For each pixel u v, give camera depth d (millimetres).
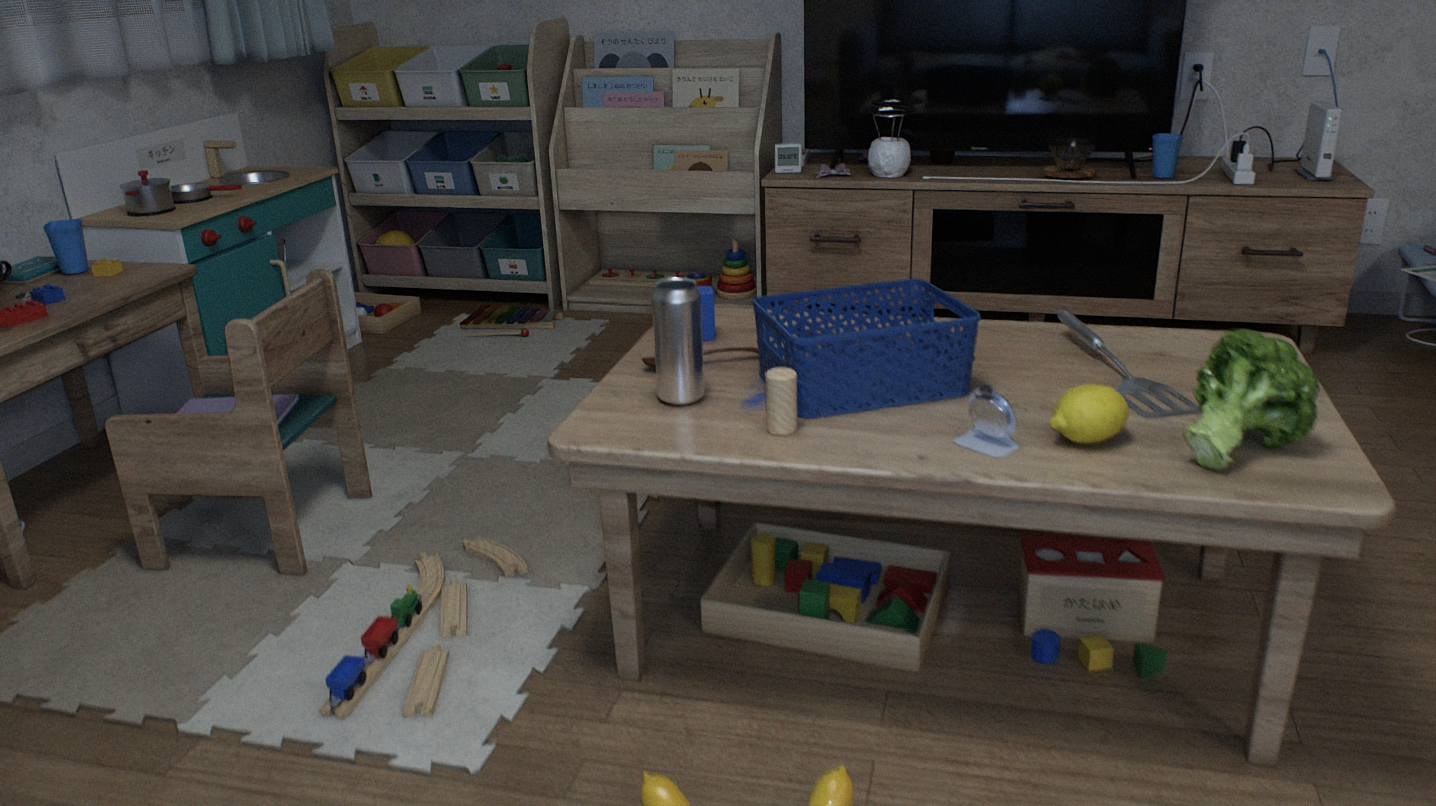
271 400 1809
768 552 1814
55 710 1605
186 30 2760
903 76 2827
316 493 2215
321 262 2991
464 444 2408
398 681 1636
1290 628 1337
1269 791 1378
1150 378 1578
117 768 1493
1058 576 1652
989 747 1471
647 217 3417
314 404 2062
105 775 1481
